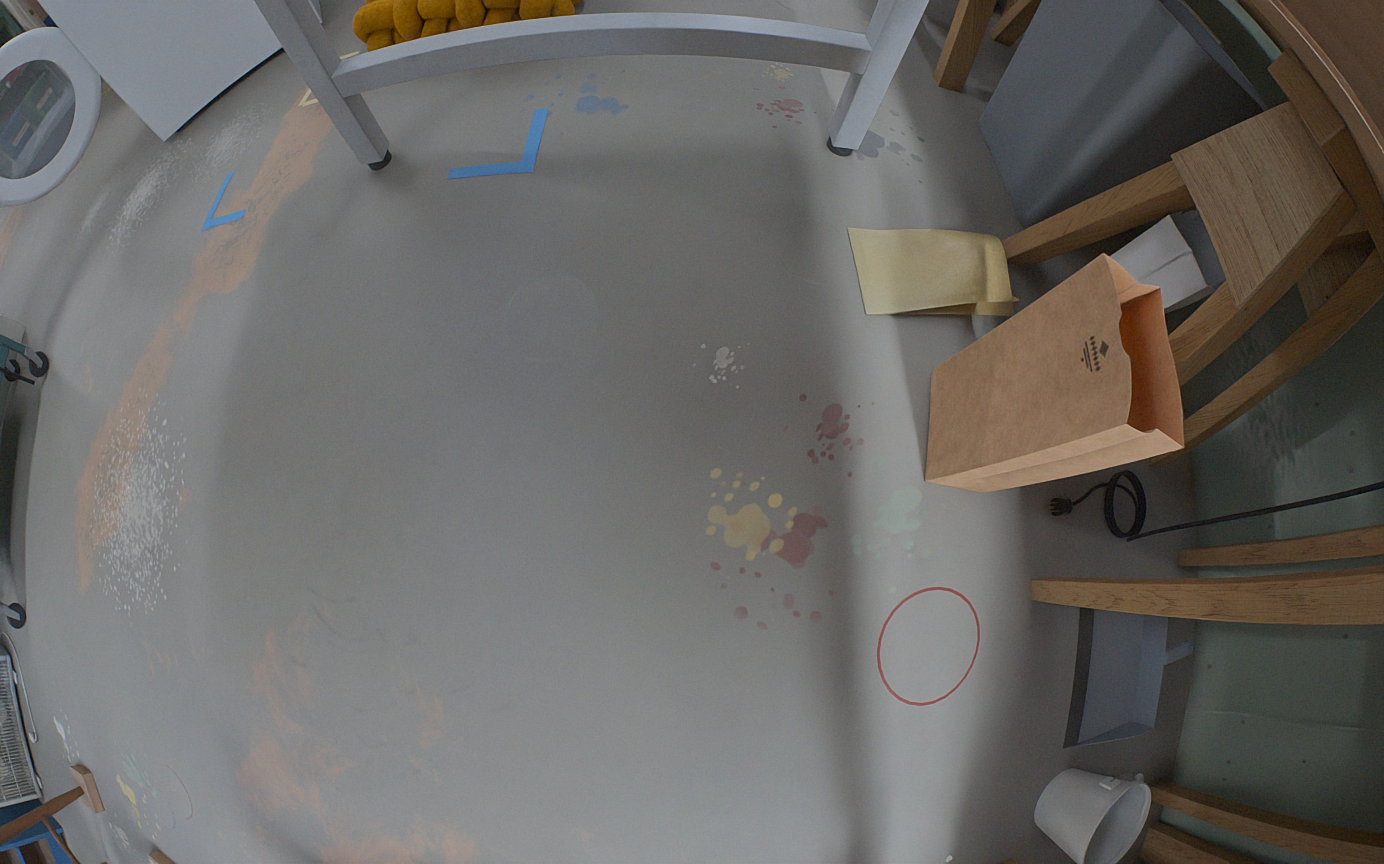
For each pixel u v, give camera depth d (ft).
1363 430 0.662
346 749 1.564
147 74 1.646
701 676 1.734
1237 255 0.777
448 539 1.811
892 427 1.982
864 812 1.599
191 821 1.287
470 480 1.868
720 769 1.645
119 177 2.334
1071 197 1.882
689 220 2.171
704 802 1.608
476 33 1.555
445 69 1.653
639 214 2.169
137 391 1.872
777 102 2.400
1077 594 1.521
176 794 1.320
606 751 1.649
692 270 2.109
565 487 1.878
